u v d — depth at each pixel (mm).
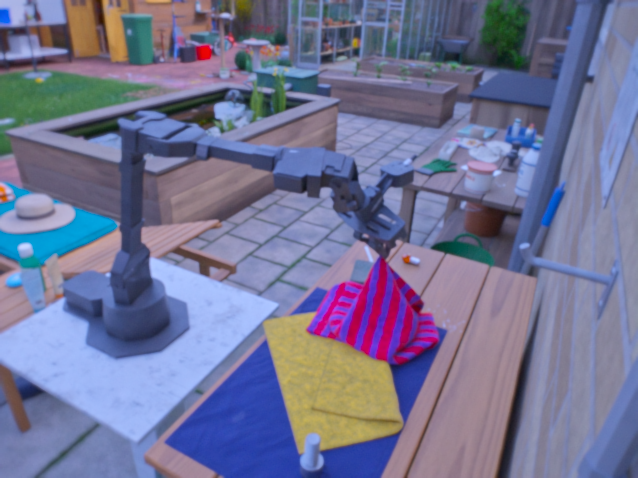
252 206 3582
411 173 781
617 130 572
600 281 368
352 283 988
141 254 912
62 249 2290
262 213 3479
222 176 3182
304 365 822
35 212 2438
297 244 3082
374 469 651
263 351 856
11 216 2506
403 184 781
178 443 675
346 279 1082
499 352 879
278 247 3037
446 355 867
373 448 682
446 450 684
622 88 639
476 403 766
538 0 10382
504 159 2295
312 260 2914
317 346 867
